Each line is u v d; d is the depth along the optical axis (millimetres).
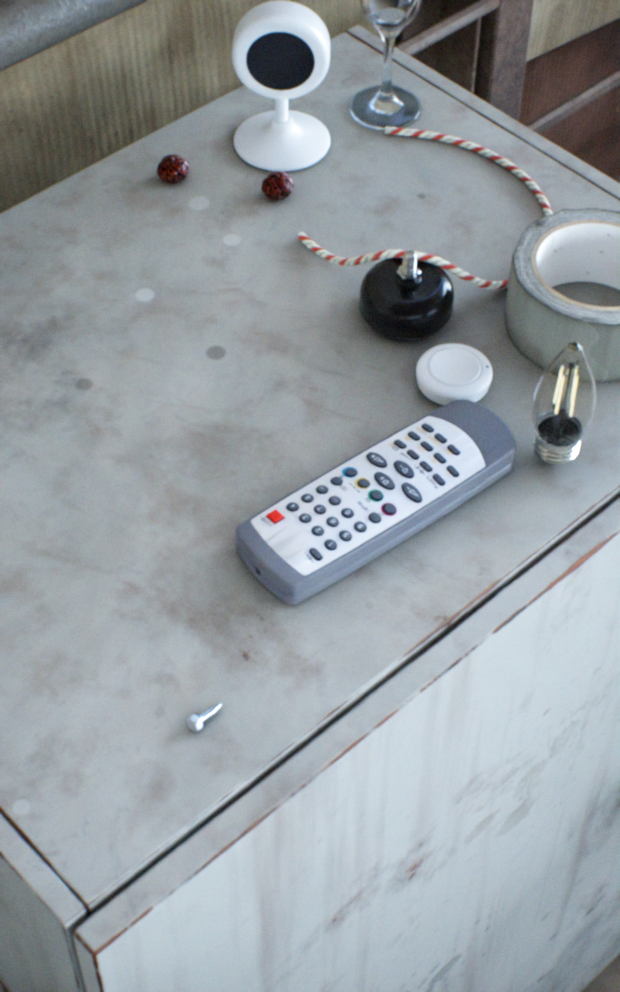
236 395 943
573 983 1545
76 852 750
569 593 883
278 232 1039
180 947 786
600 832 1261
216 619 838
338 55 1167
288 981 933
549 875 1226
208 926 795
